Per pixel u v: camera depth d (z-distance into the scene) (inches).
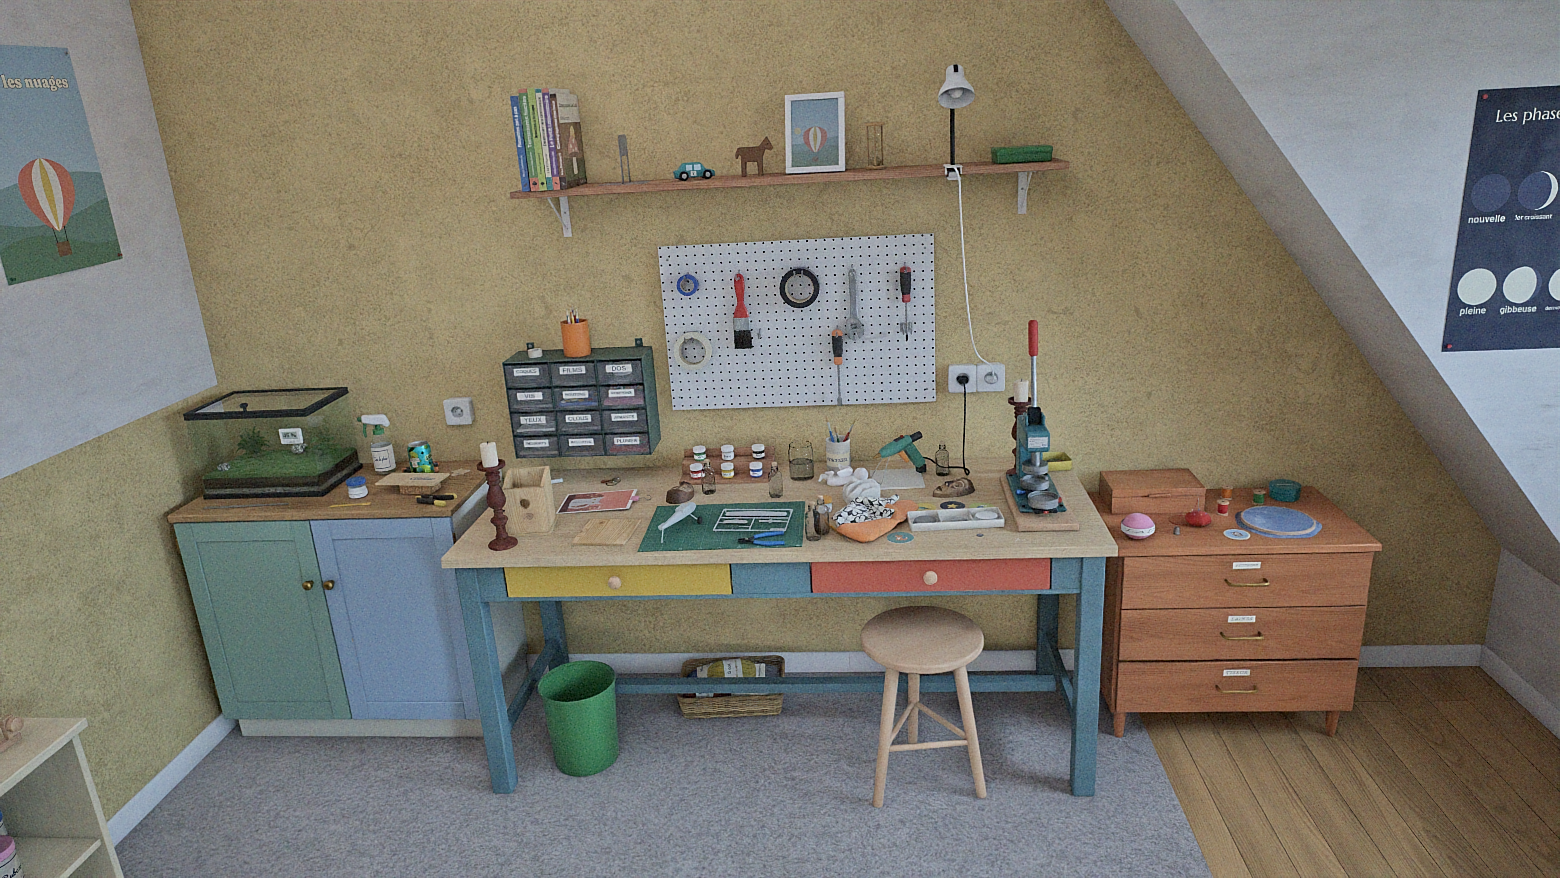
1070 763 104.94
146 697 111.07
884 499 106.69
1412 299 91.12
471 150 113.60
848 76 107.85
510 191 114.66
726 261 114.14
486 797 109.46
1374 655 122.86
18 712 94.31
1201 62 90.36
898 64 107.06
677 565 99.69
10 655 93.65
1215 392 115.01
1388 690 118.44
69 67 102.79
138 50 112.90
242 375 124.44
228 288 121.09
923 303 113.74
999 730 115.65
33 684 96.12
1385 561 119.52
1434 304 91.09
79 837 86.02
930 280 112.88
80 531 102.54
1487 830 95.55
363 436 125.61
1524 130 85.98
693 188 105.10
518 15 108.72
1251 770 106.17
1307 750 108.76
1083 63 105.51
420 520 110.00
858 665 129.21
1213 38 85.89
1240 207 108.61
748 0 106.34
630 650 131.86
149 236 113.86
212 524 112.35
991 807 103.14
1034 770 108.40
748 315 114.91
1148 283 111.89
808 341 116.20
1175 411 116.08
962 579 97.59
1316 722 113.41
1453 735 109.62
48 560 98.40
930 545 96.75
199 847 104.18
